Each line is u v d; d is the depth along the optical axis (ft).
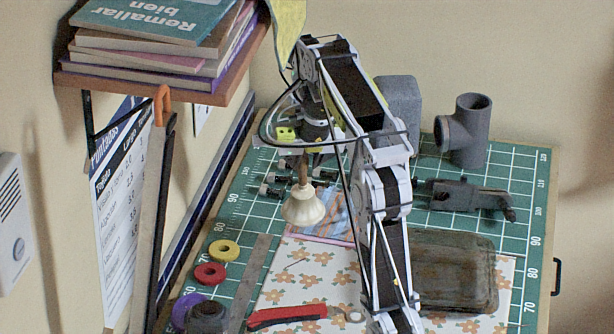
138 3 5.137
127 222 6.344
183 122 7.171
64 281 5.542
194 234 7.654
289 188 7.905
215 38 4.944
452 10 8.083
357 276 7.140
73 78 5.043
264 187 7.783
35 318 5.249
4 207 4.577
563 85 8.212
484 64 8.256
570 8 7.887
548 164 8.189
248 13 5.320
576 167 8.552
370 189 5.586
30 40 4.800
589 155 8.474
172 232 7.255
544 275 7.198
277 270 7.177
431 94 8.482
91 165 5.682
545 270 7.238
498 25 8.069
